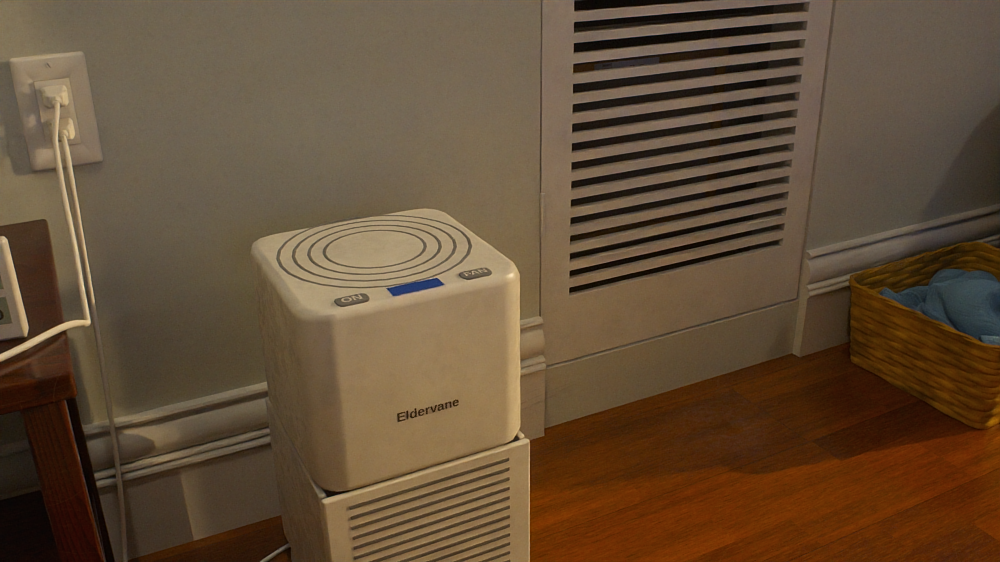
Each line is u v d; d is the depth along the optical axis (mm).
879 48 1423
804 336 1558
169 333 1062
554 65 1173
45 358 656
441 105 1118
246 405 1129
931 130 1549
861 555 1114
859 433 1356
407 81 1087
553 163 1225
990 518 1171
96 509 995
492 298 860
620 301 1366
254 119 1020
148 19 933
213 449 1122
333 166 1082
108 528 1094
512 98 1159
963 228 1665
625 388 1430
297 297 819
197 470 1122
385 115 1089
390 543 909
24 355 661
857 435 1351
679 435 1360
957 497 1212
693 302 1436
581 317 1342
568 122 1213
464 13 1089
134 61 941
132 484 1089
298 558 1045
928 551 1117
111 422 969
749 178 1398
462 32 1096
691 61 1270
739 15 1526
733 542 1141
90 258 991
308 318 794
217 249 1053
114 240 996
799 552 1121
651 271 1649
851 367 1536
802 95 1387
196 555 1129
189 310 1063
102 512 1031
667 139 1299
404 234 956
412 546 923
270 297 883
